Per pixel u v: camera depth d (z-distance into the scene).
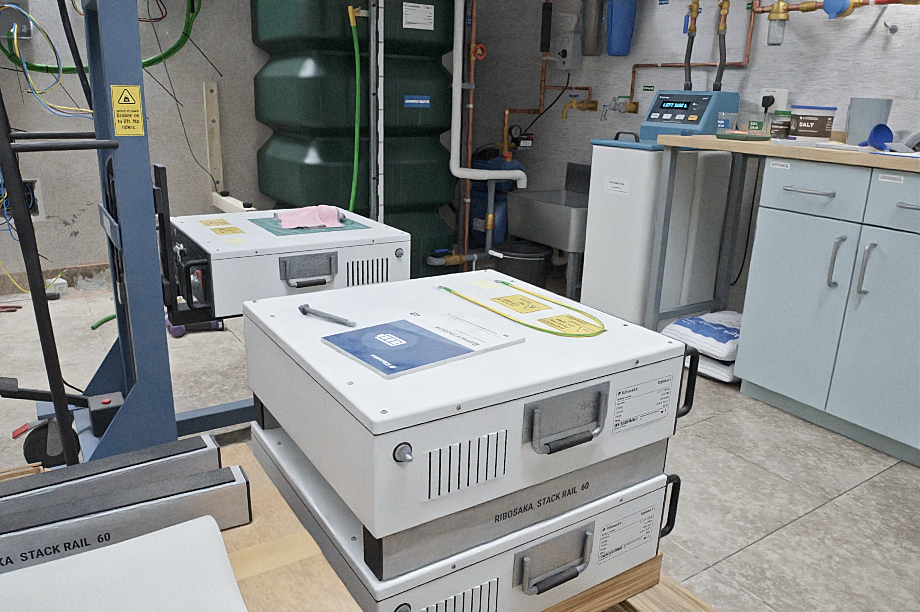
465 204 3.305
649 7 2.899
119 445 1.387
